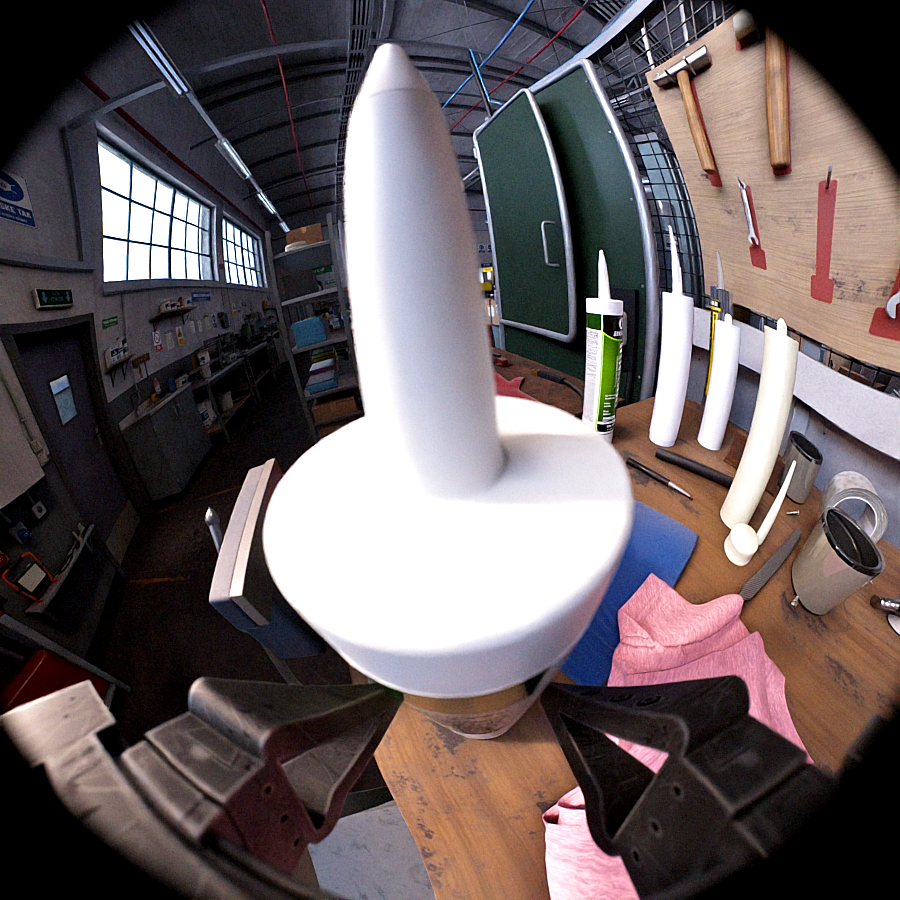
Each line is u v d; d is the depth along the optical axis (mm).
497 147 615
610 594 197
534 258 739
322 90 1643
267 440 2767
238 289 5057
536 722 124
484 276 4692
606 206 463
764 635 82
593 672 145
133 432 1482
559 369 902
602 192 445
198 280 3060
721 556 189
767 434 152
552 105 324
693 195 250
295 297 1792
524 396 669
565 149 439
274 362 5590
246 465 2349
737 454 301
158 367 2159
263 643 144
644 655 128
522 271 832
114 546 1061
